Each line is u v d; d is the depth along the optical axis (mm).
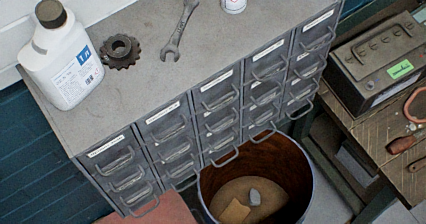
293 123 2444
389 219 2391
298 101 1332
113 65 1012
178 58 1018
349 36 1832
